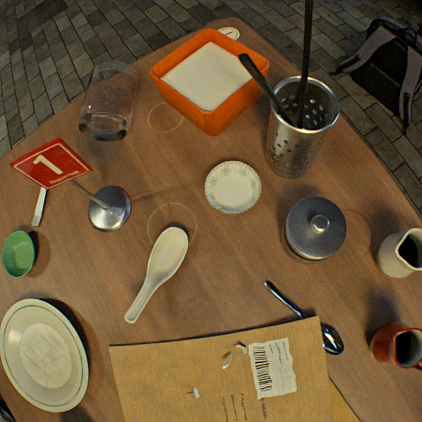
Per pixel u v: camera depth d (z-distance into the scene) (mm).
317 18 1485
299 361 340
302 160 359
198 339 363
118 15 1606
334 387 329
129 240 411
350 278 377
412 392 318
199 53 433
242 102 420
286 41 1431
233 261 394
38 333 375
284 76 471
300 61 1385
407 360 282
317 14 1498
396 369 333
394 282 369
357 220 397
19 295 397
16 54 1629
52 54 1562
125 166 443
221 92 408
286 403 324
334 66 1368
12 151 474
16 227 430
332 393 327
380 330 322
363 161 421
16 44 1671
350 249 387
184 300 384
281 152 355
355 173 416
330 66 1369
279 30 1461
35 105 1442
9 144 1385
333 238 329
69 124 476
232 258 396
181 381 348
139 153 447
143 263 401
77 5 1715
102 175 442
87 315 385
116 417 339
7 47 1681
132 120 465
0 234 429
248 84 390
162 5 1595
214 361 351
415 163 1198
